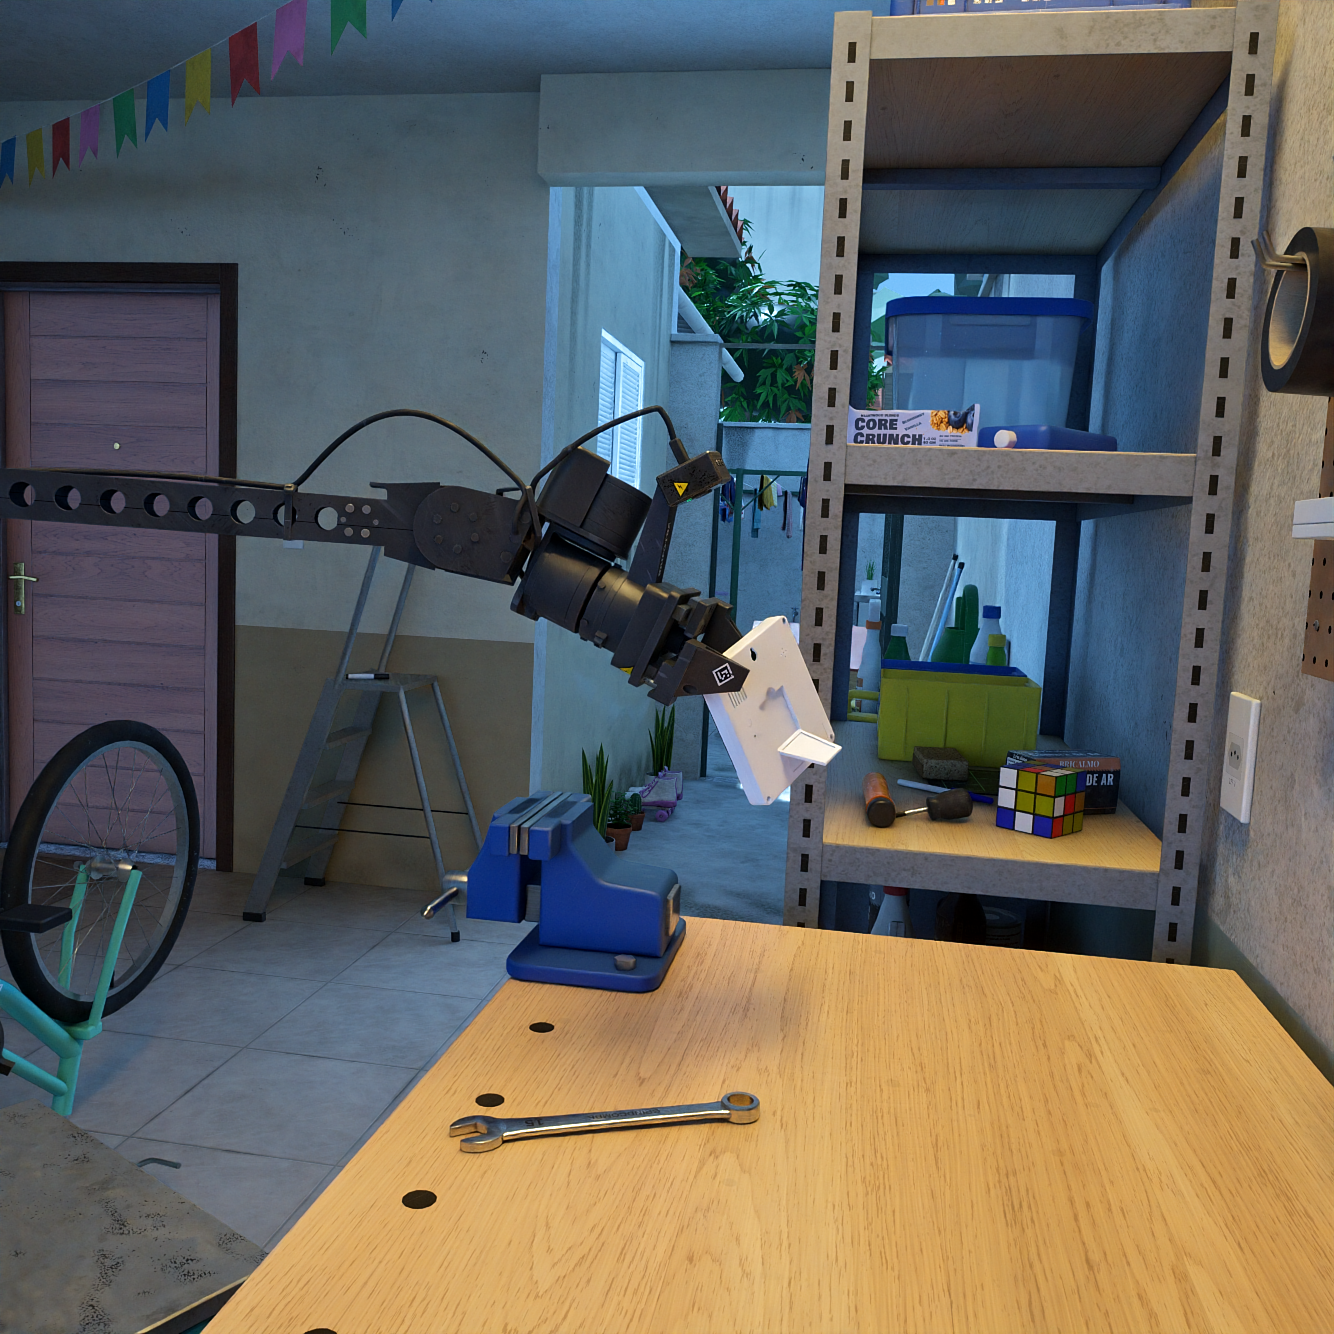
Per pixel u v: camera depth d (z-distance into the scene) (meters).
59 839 4.590
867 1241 0.630
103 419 4.395
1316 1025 0.942
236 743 4.304
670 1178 0.684
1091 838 1.364
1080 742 2.068
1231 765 1.172
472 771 4.160
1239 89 1.150
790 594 10.591
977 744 1.792
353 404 4.110
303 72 3.828
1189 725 1.212
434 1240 0.614
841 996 0.975
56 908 2.019
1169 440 1.556
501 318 3.994
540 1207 0.648
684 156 3.695
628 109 3.711
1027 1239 0.639
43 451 4.449
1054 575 2.130
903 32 1.199
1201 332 1.428
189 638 4.418
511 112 3.924
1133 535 1.741
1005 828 1.394
